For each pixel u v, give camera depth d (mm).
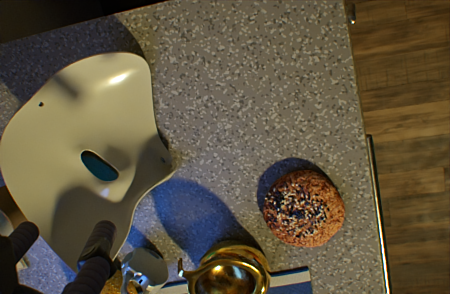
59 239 422
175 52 436
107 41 448
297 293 485
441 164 1317
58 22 1104
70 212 435
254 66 423
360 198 438
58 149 430
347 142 425
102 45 450
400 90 1281
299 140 435
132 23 436
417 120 1295
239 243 470
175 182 478
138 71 440
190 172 470
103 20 442
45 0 1066
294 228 447
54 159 429
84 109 438
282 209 442
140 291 529
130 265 476
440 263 1409
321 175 436
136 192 444
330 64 407
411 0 1203
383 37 1249
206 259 472
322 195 432
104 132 451
